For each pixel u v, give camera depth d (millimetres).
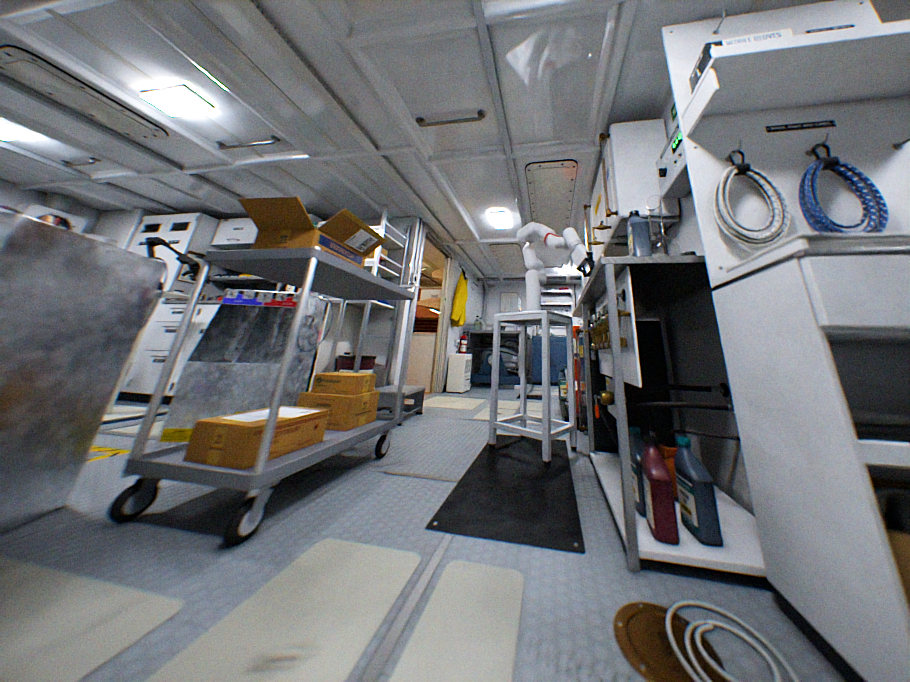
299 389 1610
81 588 586
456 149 1975
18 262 712
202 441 885
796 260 538
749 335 667
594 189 2168
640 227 985
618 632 533
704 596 625
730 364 739
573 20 1190
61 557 669
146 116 1737
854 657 444
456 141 1900
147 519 823
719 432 1084
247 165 2170
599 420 1468
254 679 438
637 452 904
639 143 1509
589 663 480
